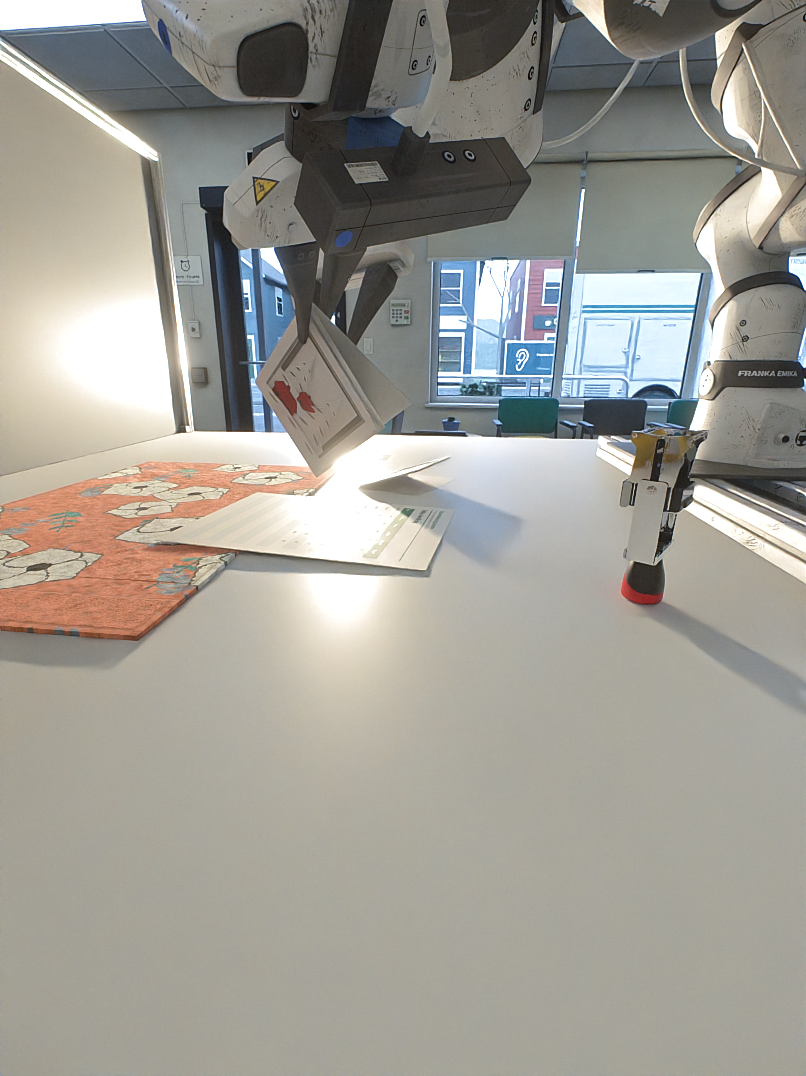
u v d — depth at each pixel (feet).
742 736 0.848
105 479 2.632
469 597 1.351
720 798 0.725
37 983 0.502
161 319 4.202
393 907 0.576
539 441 4.206
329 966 0.519
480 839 0.659
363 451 3.645
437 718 0.885
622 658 1.073
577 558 1.633
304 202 0.745
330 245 0.749
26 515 1.999
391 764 0.782
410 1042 0.461
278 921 0.560
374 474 2.875
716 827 0.679
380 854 0.638
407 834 0.666
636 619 1.240
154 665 1.035
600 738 0.841
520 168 0.878
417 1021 0.476
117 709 0.902
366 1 0.645
